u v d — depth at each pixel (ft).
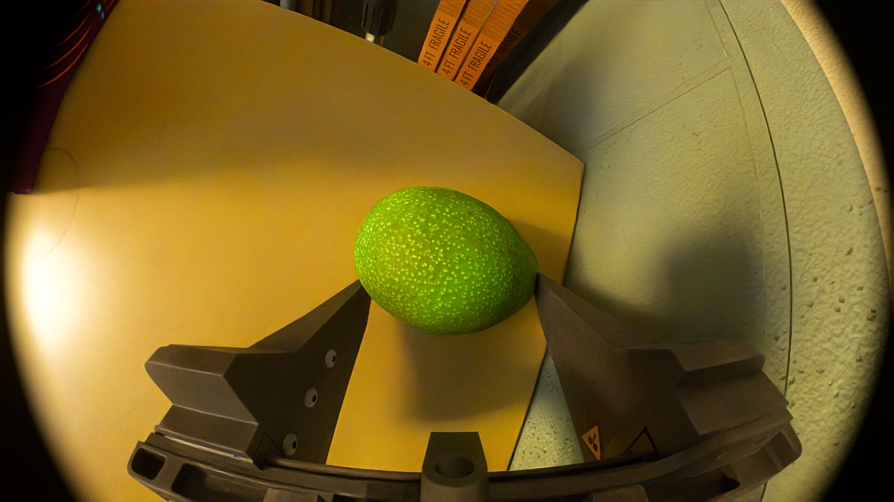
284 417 0.214
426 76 0.537
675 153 0.421
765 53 0.273
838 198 0.173
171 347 0.167
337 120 0.463
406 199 0.309
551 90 1.056
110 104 0.316
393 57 0.518
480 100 0.573
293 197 0.424
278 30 0.442
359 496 0.165
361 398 0.417
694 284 0.326
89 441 0.244
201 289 0.357
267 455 0.182
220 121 0.392
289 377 0.225
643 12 0.613
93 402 0.261
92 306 0.284
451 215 0.300
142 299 0.320
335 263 0.434
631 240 0.462
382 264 0.298
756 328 0.232
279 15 0.445
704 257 0.324
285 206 0.418
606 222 0.538
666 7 0.523
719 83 0.355
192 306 0.349
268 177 0.413
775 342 0.207
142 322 0.315
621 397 0.216
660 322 0.355
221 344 0.357
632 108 0.565
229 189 0.389
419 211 0.297
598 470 0.177
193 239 0.361
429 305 0.301
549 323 0.359
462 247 0.293
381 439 0.417
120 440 0.269
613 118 0.623
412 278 0.290
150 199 0.339
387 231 0.295
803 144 0.218
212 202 0.377
